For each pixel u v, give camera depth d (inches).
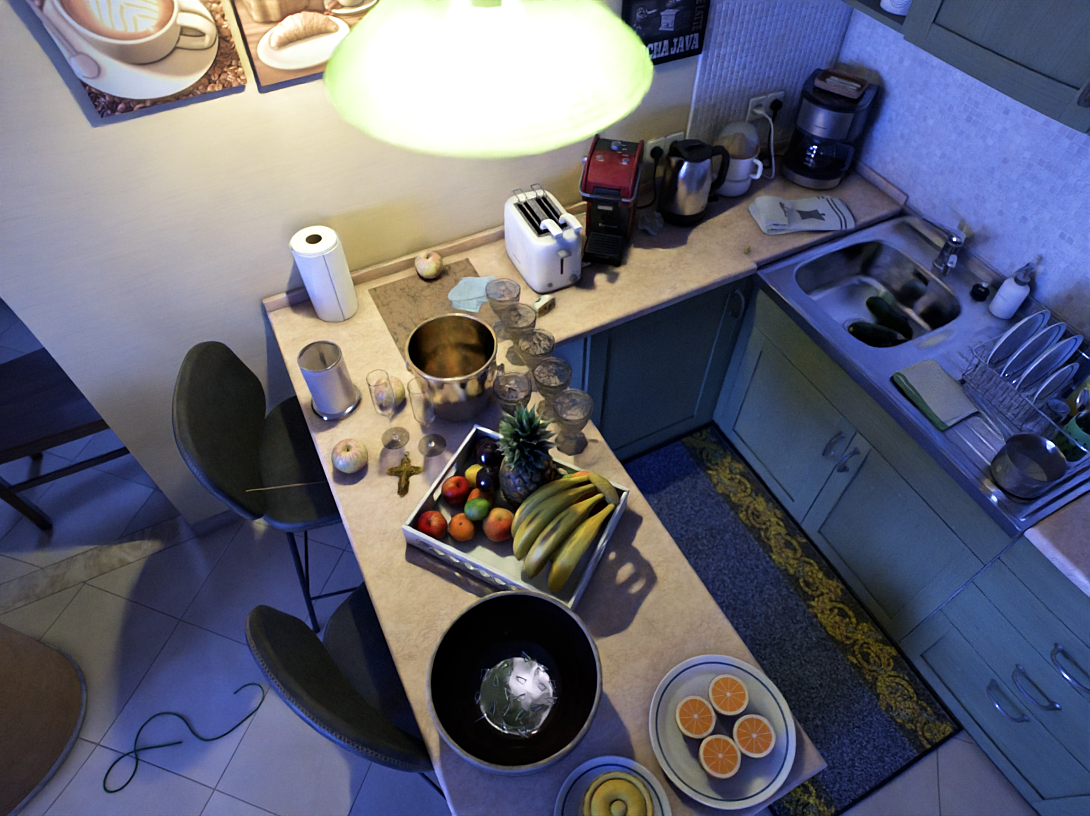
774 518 99.55
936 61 77.13
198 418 63.66
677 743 48.64
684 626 54.19
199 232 66.05
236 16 54.50
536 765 43.25
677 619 54.53
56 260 61.30
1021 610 64.91
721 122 87.70
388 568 57.03
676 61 78.02
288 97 61.06
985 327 77.01
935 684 80.45
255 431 73.48
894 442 72.75
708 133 88.01
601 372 82.86
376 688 59.59
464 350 67.91
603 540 55.74
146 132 57.42
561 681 50.88
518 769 43.11
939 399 69.98
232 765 79.12
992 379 72.49
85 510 99.80
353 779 78.48
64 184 57.24
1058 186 70.30
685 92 81.84
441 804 77.02
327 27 57.72
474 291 77.06
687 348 88.87
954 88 76.41
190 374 64.57
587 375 82.06
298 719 82.49
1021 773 73.61
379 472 62.82
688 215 83.88
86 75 52.08
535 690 50.76
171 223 64.08
